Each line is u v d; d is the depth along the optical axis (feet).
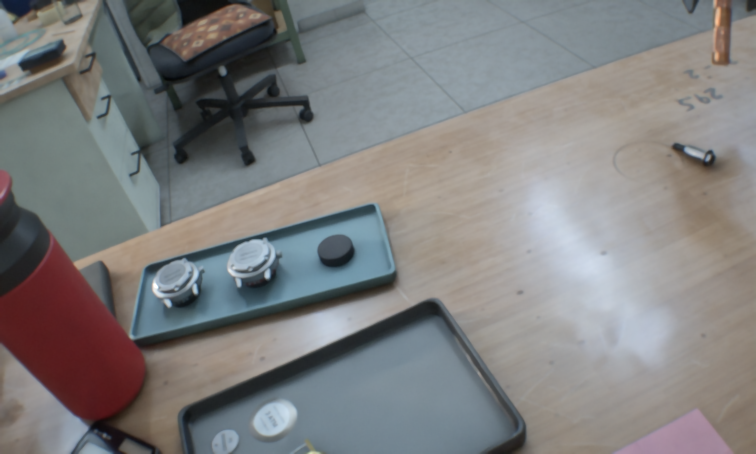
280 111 8.443
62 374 1.185
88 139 5.262
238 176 7.375
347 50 9.559
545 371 1.183
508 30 8.867
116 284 1.716
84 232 5.821
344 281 1.498
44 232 1.117
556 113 1.876
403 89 8.118
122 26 9.587
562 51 8.008
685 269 1.286
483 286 1.398
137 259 1.787
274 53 10.188
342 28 10.360
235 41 6.793
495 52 8.388
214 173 7.567
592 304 1.281
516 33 8.731
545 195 1.590
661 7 8.489
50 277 1.103
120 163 5.888
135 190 6.108
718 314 1.173
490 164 1.748
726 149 1.559
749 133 1.588
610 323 1.231
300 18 10.522
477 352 1.260
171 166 7.983
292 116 8.243
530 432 1.089
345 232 1.641
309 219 1.679
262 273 1.502
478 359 1.185
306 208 1.786
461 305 1.370
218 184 7.343
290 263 1.595
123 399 1.312
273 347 1.399
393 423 1.159
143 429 1.289
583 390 1.128
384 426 1.158
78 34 5.443
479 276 1.425
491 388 1.162
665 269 1.302
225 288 1.576
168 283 1.514
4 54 5.768
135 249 1.829
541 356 1.213
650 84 1.889
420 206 1.674
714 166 1.519
